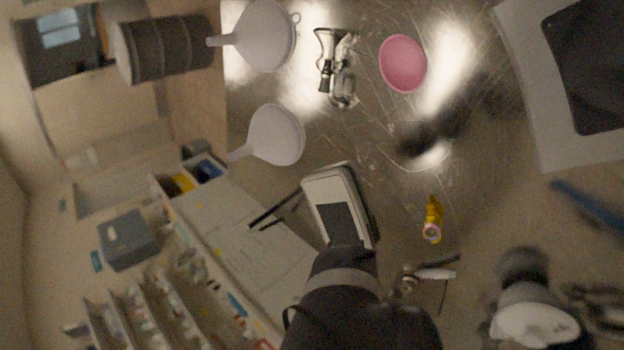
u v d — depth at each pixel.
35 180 2.789
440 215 0.180
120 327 1.168
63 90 2.552
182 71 2.026
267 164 0.525
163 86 3.394
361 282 0.117
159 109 3.528
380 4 0.189
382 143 0.259
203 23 1.863
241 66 0.481
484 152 0.109
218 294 1.608
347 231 0.331
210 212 1.888
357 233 0.311
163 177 2.502
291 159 0.422
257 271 1.350
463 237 0.135
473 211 0.124
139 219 2.114
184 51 1.814
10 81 2.099
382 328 0.066
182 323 1.396
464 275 0.115
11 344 0.688
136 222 2.079
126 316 1.432
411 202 0.229
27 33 4.614
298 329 0.101
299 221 0.482
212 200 2.015
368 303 0.097
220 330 1.325
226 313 1.456
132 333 1.276
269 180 0.539
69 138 2.857
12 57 1.998
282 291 1.188
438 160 0.181
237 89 0.526
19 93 2.235
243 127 0.560
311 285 0.144
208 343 1.079
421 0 0.136
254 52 0.359
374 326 0.071
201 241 1.625
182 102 3.103
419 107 0.194
